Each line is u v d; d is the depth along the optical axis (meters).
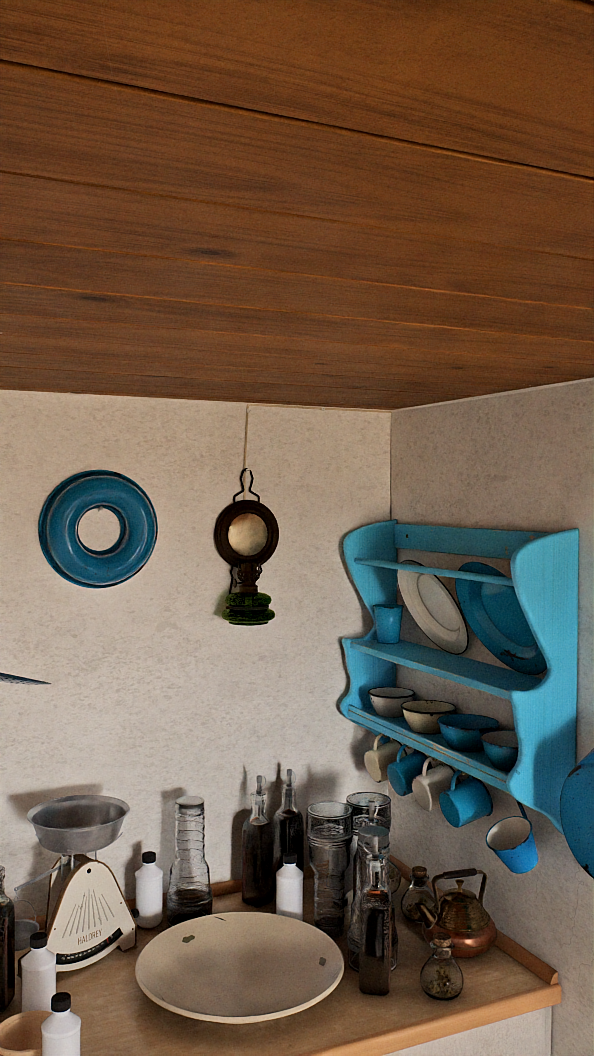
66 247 0.753
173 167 0.567
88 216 0.669
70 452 1.836
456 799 1.728
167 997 1.520
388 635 2.031
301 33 0.402
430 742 1.764
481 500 1.830
